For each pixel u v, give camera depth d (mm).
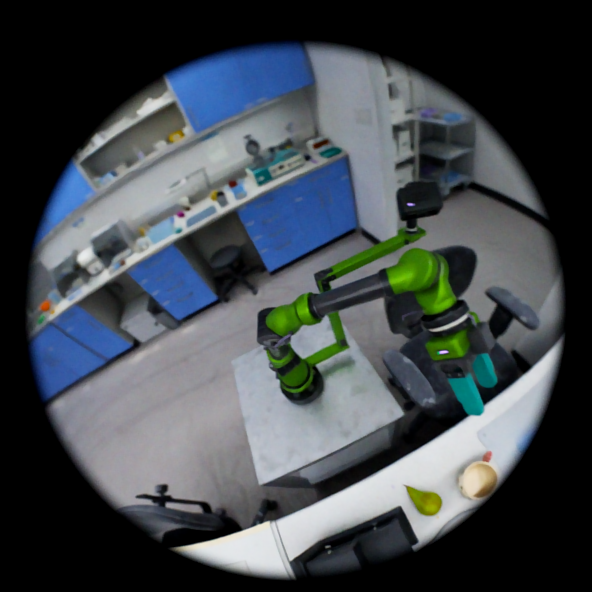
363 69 1230
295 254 2501
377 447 1199
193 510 1372
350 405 847
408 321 414
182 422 1825
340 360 970
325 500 589
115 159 1819
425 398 755
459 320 308
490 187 2289
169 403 1982
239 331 2263
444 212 2425
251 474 1433
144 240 2060
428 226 2362
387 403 810
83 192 1666
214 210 2002
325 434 810
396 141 2316
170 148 1786
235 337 2230
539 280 1587
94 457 1836
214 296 2477
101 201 2003
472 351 309
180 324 2604
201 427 1749
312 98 1977
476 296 1707
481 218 2199
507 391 600
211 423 1746
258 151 2041
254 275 2758
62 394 2556
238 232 2713
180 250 2092
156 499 791
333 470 1194
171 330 2606
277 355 646
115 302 2550
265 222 2120
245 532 580
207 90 1562
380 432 1241
